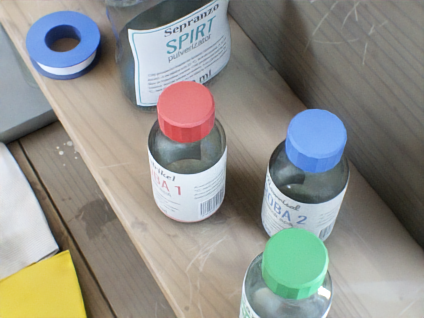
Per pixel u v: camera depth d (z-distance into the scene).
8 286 0.814
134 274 0.843
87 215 0.883
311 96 0.504
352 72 0.440
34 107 0.962
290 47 0.499
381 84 0.417
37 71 0.531
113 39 0.548
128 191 0.479
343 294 0.443
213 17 0.460
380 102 0.427
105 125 0.507
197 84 0.393
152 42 0.442
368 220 0.470
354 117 0.463
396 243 0.462
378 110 0.433
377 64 0.412
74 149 0.933
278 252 0.341
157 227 0.465
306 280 0.334
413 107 0.399
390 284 0.447
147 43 0.441
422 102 0.389
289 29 0.488
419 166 0.421
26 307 0.802
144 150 0.496
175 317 0.816
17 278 0.819
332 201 0.402
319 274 0.336
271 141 0.501
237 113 0.514
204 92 0.390
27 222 0.857
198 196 0.429
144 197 0.477
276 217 0.426
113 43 0.546
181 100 0.387
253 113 0.514
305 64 0.491
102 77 0.529
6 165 0.902
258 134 0.504
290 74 0.518
